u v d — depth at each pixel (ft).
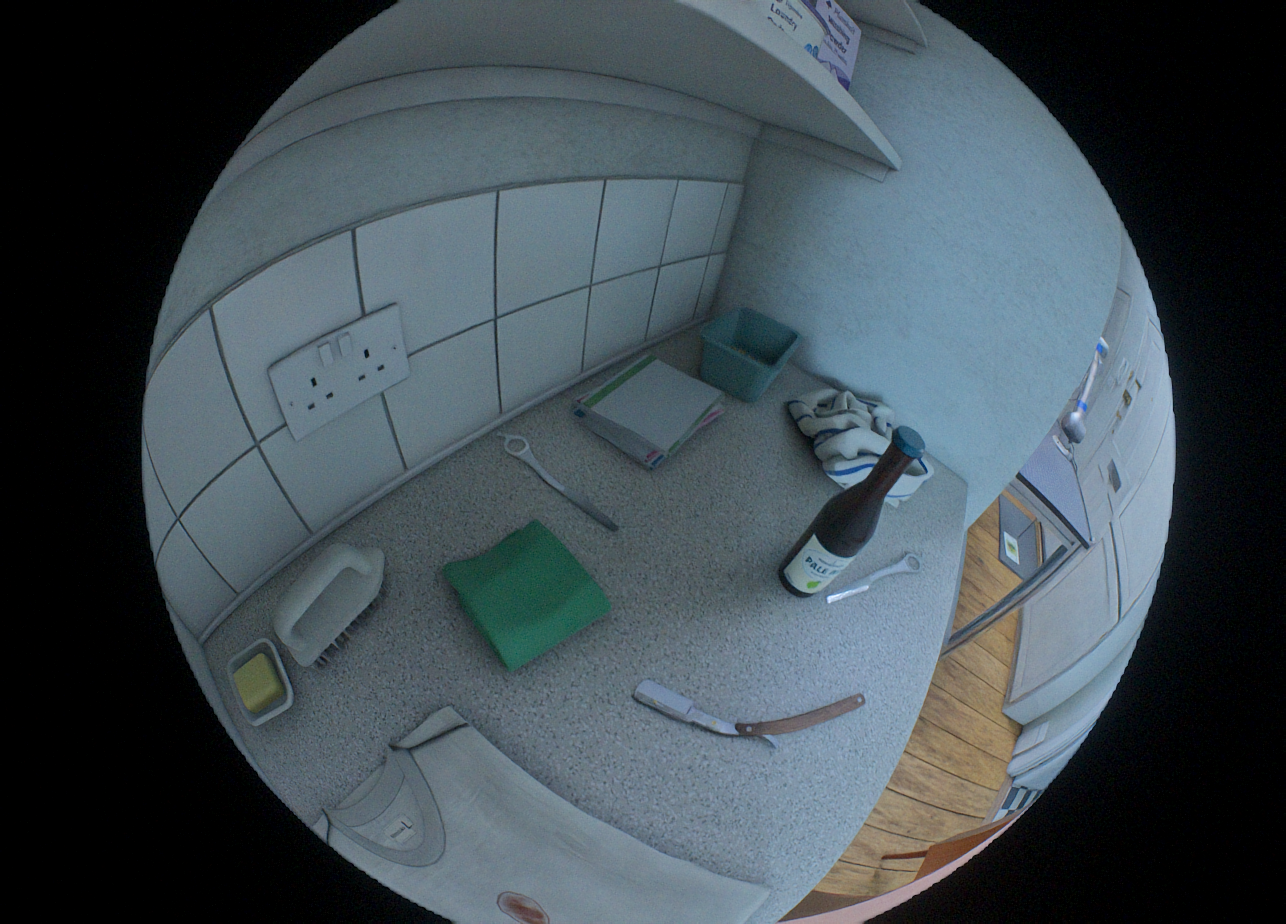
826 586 1.463
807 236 2.131
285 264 0.625
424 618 1.092
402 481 1.411
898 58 1.051
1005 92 0.661
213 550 0.661
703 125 1.590
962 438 2.059
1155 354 1.990
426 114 0.704
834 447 1.805
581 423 1.856
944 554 1.669
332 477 1.118
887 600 1.445
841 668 1.216
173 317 0.284
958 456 2.124
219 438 0.626
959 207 1.438
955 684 3.854
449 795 0.685
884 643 1.300
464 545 1.317
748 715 1.072
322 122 0.419
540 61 0.694
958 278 1.660
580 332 1.867
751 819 0.805
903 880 1.491
